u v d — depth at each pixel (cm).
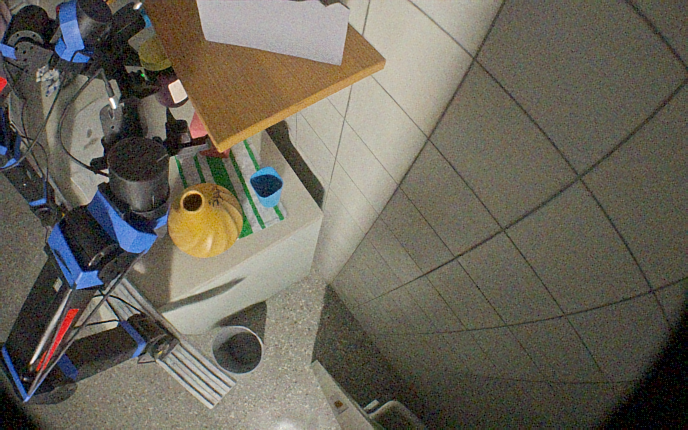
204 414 122.6
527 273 37.6
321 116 71.9
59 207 71.7
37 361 24.3
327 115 69.1
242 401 128.5
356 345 146.5
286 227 83.3
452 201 46.2
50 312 25.6
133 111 34.3
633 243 21.9
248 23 40.0
